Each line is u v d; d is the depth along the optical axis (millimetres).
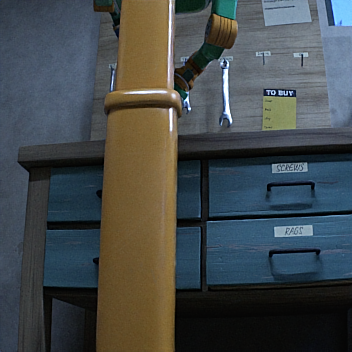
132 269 904
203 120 1991
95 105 2098
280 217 1278
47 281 1290
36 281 1302
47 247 1317
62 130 2120
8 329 1909
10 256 1998
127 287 896
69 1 2323
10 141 2154
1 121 2195
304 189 1239
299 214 1231
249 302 1323
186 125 1998
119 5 1299
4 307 1939
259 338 1738
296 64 1990
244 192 1265
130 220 931
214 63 2056
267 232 1176
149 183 947
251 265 1160
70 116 2132
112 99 1007
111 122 1002
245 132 1281
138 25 1067
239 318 1772
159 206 935
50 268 1299
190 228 1264
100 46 2181
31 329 1267
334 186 1227
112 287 902
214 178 1290
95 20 2258
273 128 1927
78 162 1370
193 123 1995
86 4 2297
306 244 1150
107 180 969
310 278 1126
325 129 1245
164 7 1076
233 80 2018
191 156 1317
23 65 2263
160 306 883
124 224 931
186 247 1252
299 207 1229
